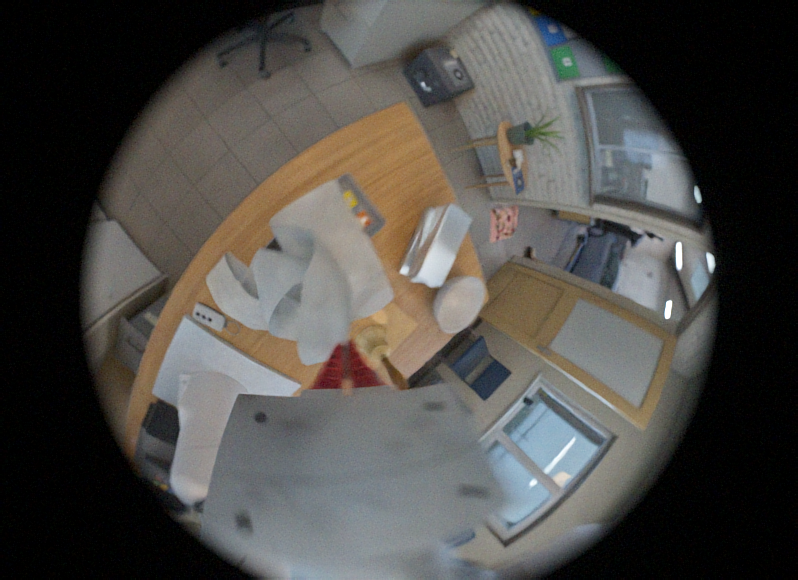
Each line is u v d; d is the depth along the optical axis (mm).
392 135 261
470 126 1165
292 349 338
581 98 389
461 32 468
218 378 250
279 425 61
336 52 569
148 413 149
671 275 3025
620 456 576
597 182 740
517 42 359
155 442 128
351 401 82
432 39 566
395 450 62
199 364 233
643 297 3762
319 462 52
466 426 74
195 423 159
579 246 3729
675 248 2706
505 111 845
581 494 586
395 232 345
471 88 809
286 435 58
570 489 714
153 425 141
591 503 474
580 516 450
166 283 679
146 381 172
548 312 1493
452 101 1046
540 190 1147
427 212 325
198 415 173
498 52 488
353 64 632
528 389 1479
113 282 275
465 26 413
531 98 635
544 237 2538
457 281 382
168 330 192
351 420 72
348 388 455
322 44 500
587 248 3648
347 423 70
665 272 3289
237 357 271
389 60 717
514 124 883
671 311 2657
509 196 1463
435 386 97
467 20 364
